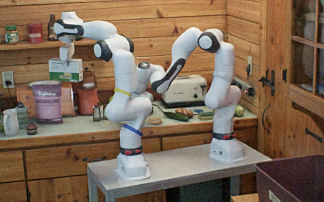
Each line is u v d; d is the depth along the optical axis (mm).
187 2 3673
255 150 3080
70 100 3420
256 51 3253
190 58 3773
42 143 3053
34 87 3269
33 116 3375
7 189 3090
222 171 2837
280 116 2931
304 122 2651
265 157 2967
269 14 2965
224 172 2840
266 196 1976
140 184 2669
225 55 2839
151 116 3387
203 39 2802
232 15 3623
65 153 3109
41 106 3271
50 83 3534
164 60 3739
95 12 3565
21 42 3465
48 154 3090
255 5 3208
